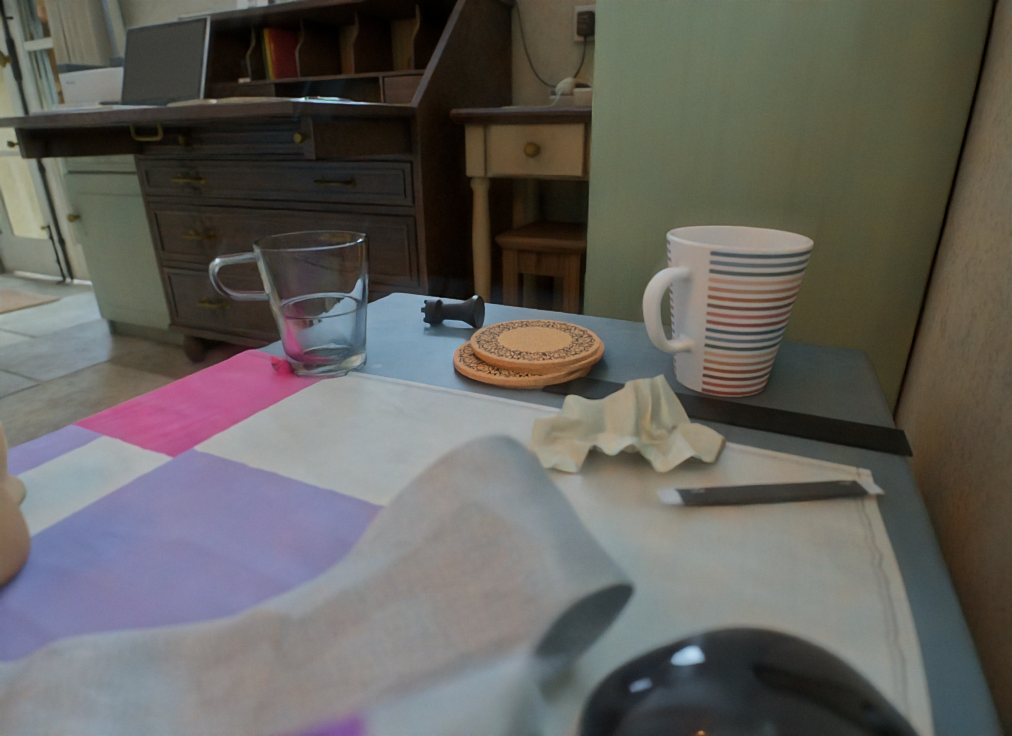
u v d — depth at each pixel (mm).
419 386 401
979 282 393
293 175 1405
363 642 164
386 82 1531
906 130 476
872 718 139
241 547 243
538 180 1630
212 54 1779
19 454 313
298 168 1387
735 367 373
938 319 472
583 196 1635
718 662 143
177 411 364
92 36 2038
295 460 309
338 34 1757
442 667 156
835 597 215
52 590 218
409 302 605
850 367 433
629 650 194
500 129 1255
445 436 334
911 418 505
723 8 500
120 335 2128
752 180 538
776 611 209
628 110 561
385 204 1326
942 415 427
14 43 2496
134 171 1763
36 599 213
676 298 383
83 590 218
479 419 354
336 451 318
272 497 277
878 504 271
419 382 409
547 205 1687
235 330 1689
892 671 184
